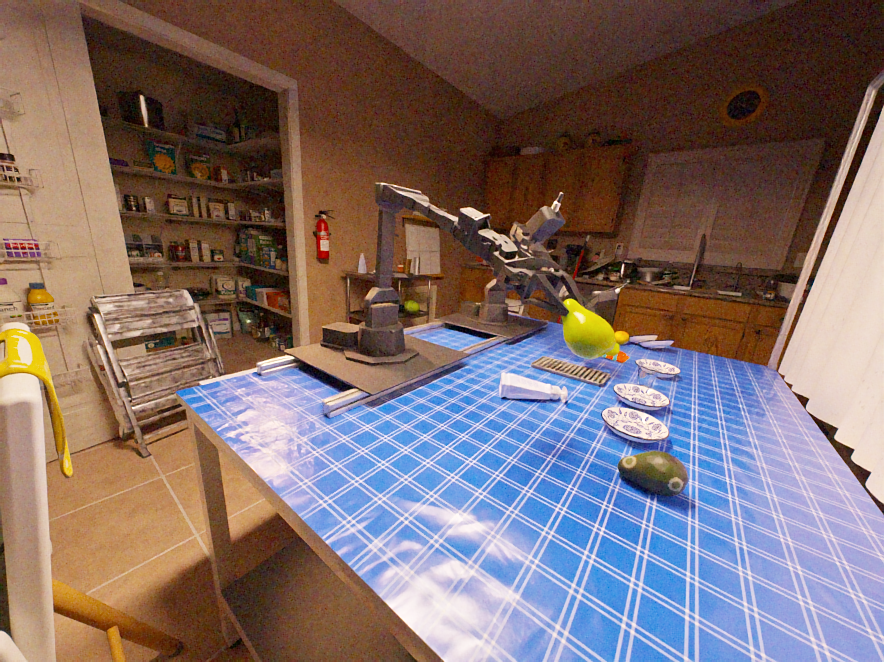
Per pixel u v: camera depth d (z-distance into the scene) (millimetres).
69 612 624
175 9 1623
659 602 348
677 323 2747
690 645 311
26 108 1285
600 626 321
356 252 2773
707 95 2835
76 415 1569
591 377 962
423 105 2993
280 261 2802
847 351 766
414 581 350
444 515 437
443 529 416
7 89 1170
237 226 3501
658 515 466
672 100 2984
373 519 423
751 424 757
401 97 2785
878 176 862
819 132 2489
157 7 1575
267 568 897
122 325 1623
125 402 1570
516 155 3635
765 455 636
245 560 1147
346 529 405
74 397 1553
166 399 1746
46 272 1397
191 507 1344
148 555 1138
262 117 3062
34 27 1270
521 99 3570
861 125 982
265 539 1230
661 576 376
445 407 726
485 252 628
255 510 1354
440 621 315
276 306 2961
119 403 1533
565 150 3315
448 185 3502
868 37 2282
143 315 1699
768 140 2659
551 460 570
